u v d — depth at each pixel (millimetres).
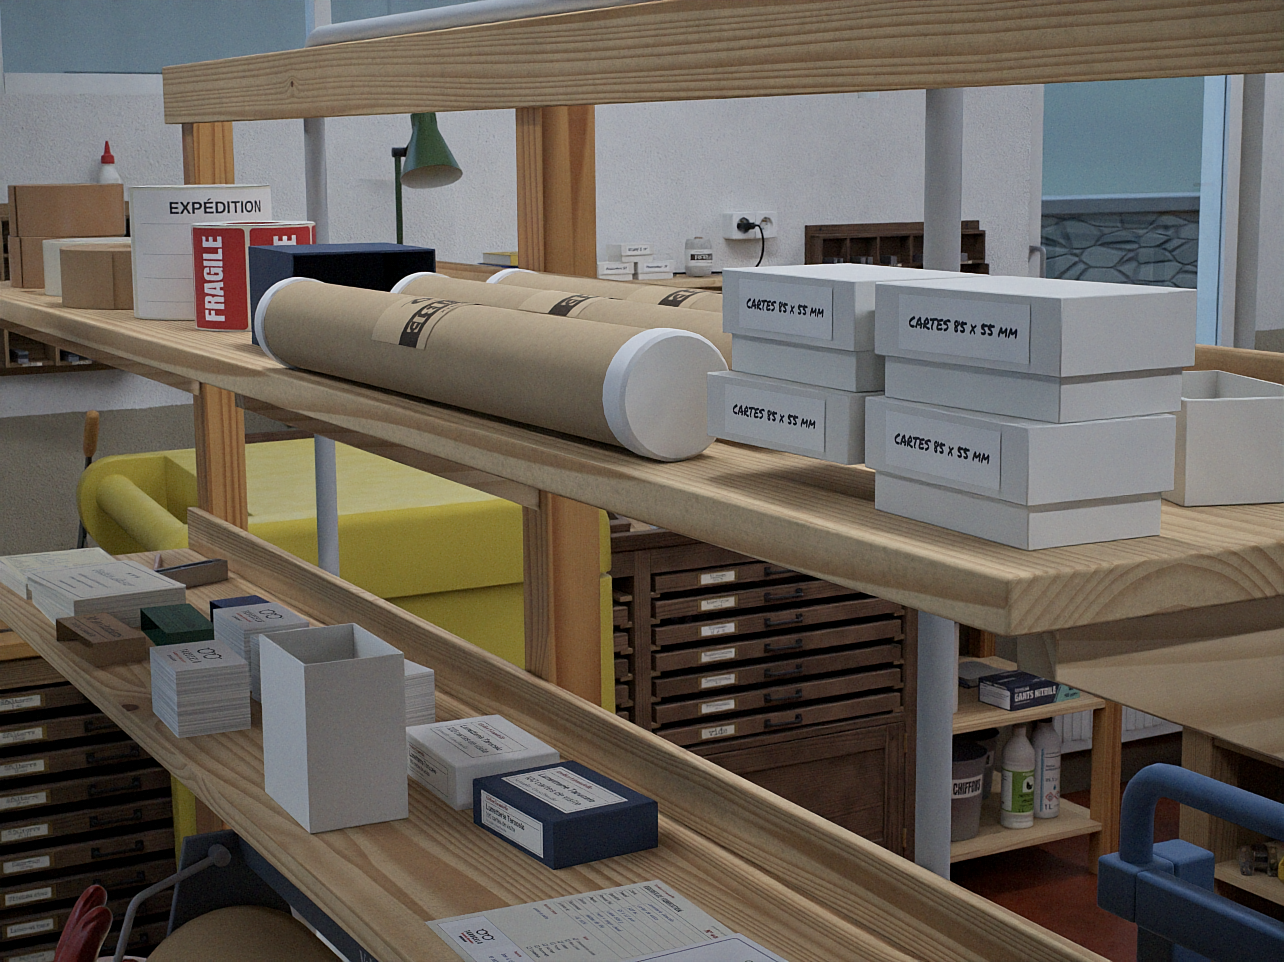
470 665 1599
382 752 1321
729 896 1193
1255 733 710
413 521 3052
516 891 1204
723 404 820
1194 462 746
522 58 1415
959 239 1062
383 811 1328
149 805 3909
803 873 1196
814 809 4685
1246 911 1029
